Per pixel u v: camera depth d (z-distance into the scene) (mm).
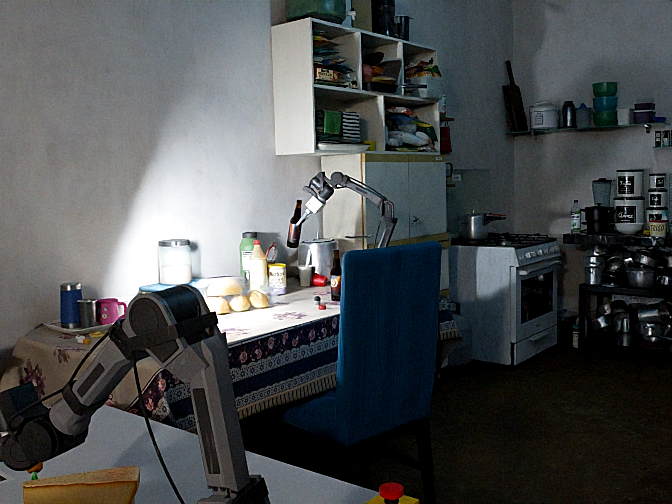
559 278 5756
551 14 5570
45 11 2661
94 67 2838
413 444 3462
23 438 919
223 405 807
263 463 1425
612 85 5136
